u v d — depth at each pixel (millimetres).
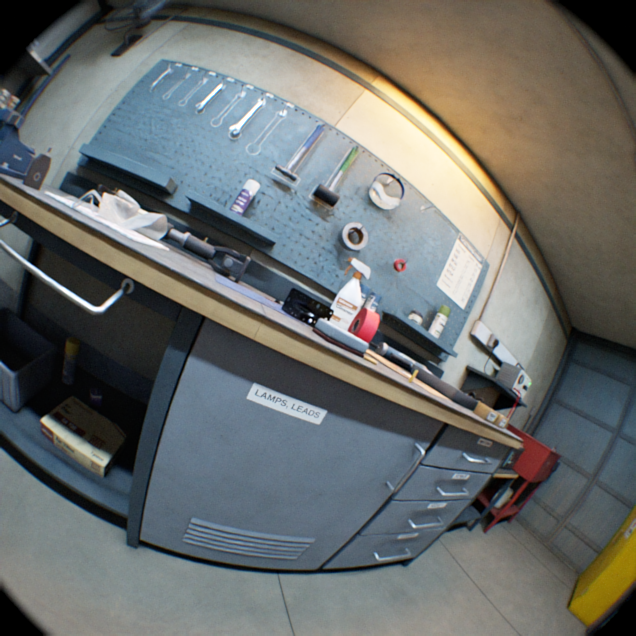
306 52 768
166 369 389
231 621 372
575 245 1144
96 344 877
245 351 423
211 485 466
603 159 434
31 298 690
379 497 621
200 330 393
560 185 854
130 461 632
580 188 735
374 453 563
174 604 339
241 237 949
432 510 748
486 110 780
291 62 779
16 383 364
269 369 442
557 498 1442
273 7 510
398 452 588
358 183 1020
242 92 760
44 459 358
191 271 413
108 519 478
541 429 2073
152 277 328
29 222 229
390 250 1138
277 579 629
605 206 651
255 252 1007
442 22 373
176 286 343
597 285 1219
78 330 831
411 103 994
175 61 585
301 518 562
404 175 1096
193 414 421
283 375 452
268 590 562
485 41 359
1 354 424
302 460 510
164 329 969
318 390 478
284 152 901
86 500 473
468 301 1352
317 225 1050
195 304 358
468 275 1307
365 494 599
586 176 629
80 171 645
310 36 732
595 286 1251
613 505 741
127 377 955
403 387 503
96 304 842
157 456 417
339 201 1019
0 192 143
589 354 1798
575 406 1771
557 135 581
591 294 1371
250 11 541
